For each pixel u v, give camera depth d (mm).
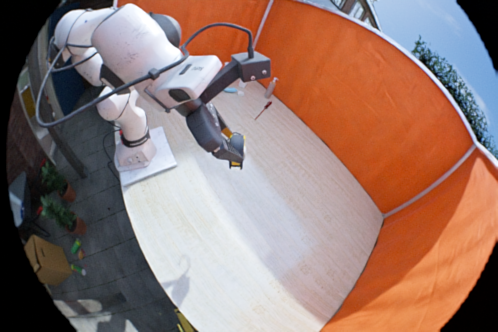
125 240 900
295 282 479
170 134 732
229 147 267
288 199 727
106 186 1083
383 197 861
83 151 1112
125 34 90
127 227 979
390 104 670
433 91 410
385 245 600
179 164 651
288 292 445
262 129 989
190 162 678
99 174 1103
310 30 854
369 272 513
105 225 871
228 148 267
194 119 219
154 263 371
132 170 527
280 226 627
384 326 141
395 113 665
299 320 361
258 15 1011
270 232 597
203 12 766
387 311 202
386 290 307
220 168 714
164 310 652
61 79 717
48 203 297
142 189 517
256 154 840
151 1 461
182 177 620
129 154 488
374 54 619
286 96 1271
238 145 334
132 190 495
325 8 656
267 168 805
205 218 550
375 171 874
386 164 796
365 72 718
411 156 645
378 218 840
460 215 194
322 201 784
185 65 165
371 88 735
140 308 558
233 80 224
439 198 413
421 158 591
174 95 163
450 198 321
